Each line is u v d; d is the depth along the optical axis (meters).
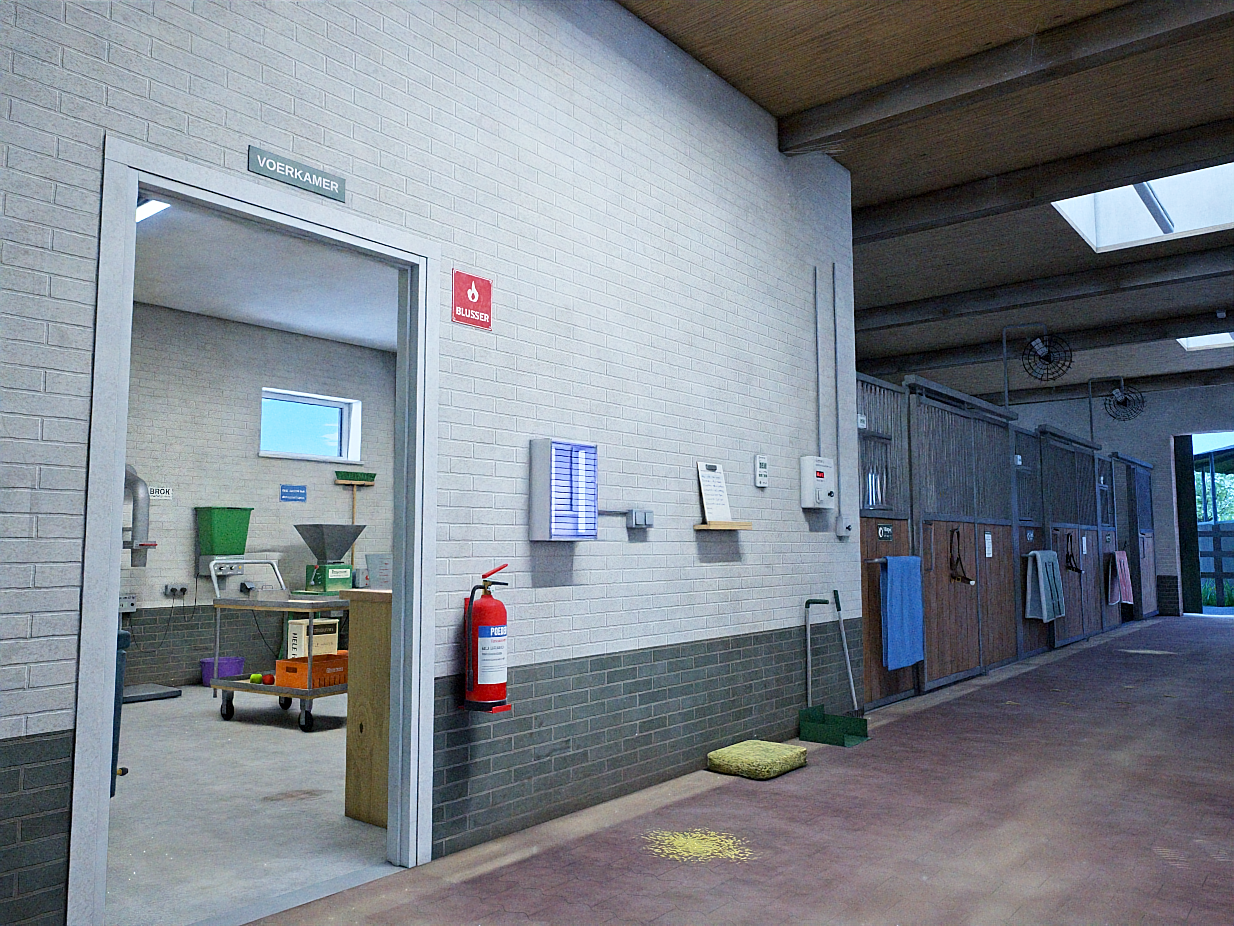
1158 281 8.091
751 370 5.044
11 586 2.234
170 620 7.170
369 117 3.145
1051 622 9.437
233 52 2.769
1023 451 9.264
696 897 2.825
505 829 3.438
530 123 3.774
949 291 9.158
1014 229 7.371
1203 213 7.486
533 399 3.692
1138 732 5.306
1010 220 7.167
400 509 3.230
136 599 6.981
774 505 5.153
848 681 5.746
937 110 4.932
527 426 3.656
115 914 2.706
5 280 2.262
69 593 2.332
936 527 7.007
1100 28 4.365
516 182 3.689
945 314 9.264
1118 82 5.038
